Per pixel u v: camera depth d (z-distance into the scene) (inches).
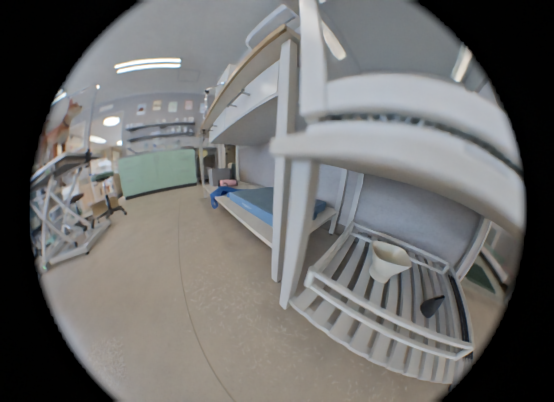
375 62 6.26
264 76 10.01
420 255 13.61
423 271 9.77
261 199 24.85
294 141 4.54
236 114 16.87
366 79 2.59
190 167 80.27
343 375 3.89
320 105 4.72
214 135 28.57
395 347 3.27
